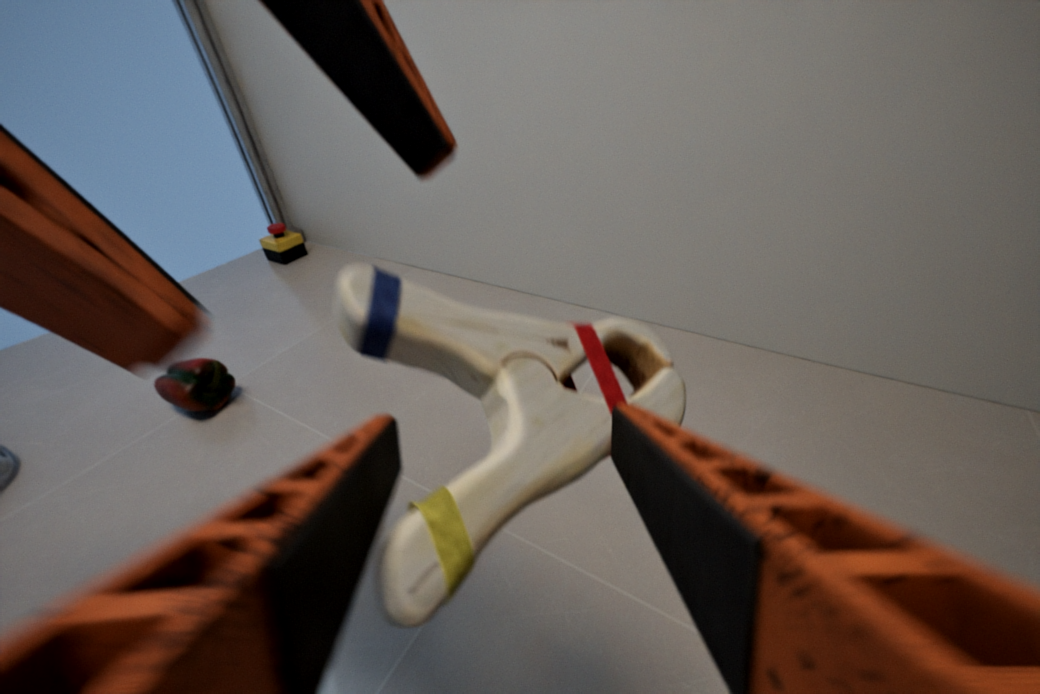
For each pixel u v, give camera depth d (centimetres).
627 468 8.6
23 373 72.1
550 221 72.9
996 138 43.4
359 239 101.4
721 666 5.1
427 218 86.8
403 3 65.3
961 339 53.3
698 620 5.7
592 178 65.1
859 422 53.7
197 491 50.9
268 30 81.2
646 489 7.5
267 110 93.2
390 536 7.4
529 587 40.0
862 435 52.1
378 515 7.7
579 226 70.6
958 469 47.9
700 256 63.3
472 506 7.9
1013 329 50.6
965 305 51.4
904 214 49.5
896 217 49.9
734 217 58.2
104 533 47.4
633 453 8.1
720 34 48.9
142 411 62.9
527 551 42.8
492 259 84.0
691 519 5.7
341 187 94.7
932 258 50.4
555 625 37.4
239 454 55.1
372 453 7.6
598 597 39.0
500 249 81.7
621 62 55.0
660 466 6.7
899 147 46.8
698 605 5.6
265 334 77.7
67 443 58.6
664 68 53.1
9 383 70.1
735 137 53.2
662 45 52.0
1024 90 41.1
